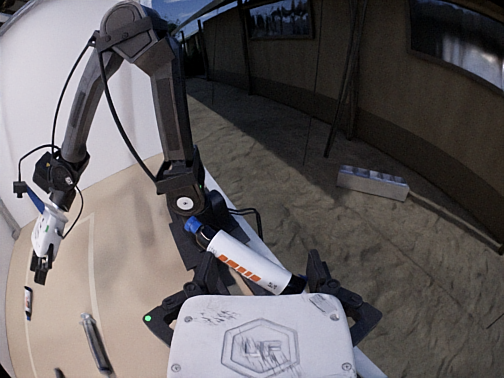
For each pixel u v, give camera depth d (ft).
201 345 0.274
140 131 2.418
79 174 0.914
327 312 0.336
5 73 0.651
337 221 4.518
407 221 4.186
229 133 8.376
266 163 6.509
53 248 0.832
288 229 4.521
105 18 0.440
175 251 1.489
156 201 1.954
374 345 2.293
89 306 1.041
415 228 3.981
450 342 1.667
